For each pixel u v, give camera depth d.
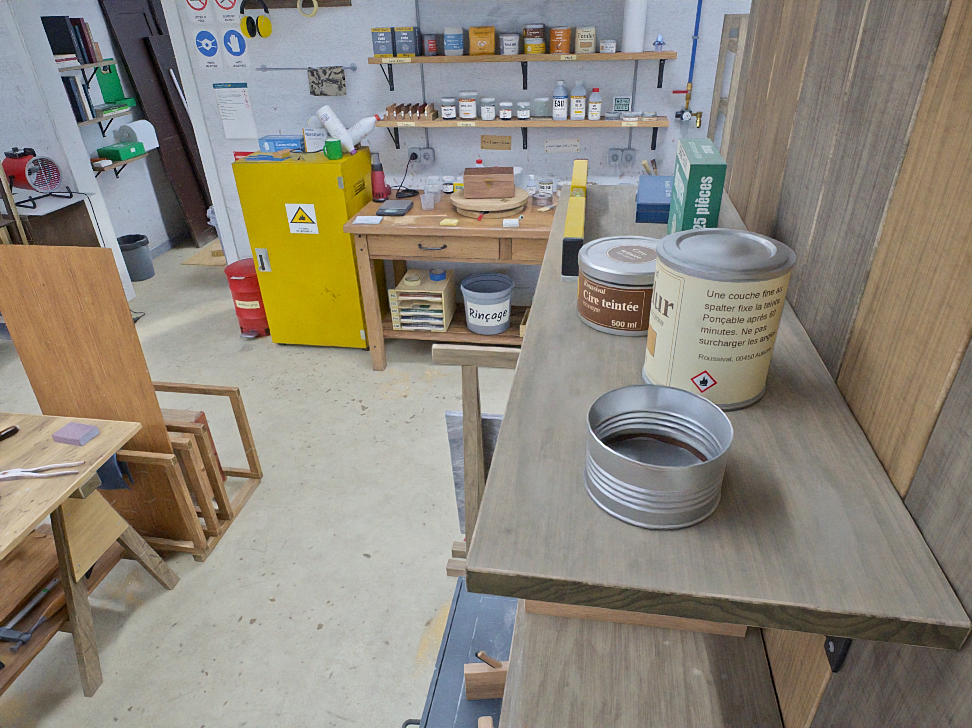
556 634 0.689
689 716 0.607
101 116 4.369
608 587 0.352
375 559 2.355
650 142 3.296
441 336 3.457
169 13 3.357
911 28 0.433
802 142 0.654
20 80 3.704
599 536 0.382
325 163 3.185
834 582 0.347
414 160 3.506
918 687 0.374
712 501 0.388
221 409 3.258
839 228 0.540
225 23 3.349
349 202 3.302
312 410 3.226
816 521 0.387
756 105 0.863
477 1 3.099
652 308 0.501
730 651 0.665
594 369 0.551
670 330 0.479
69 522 1.774
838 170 0.550
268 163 3.223
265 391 3.397
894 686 0.402
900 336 0.422
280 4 3.236
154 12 5.016
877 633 0.335
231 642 2.066
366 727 1.812
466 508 1.873
